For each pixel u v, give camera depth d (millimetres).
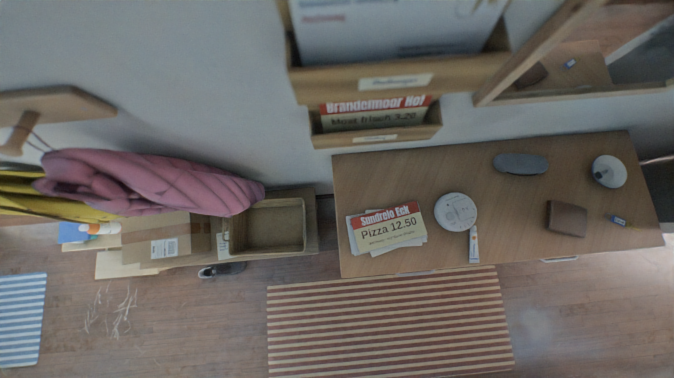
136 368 1396
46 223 1560
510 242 670
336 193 699
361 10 231
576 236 661
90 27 237
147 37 256
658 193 921
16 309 1454
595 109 559
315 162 791
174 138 511
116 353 1412
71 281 1490
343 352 1404
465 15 244
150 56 282
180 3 223
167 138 508
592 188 698
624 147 721
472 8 238
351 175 709
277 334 1423
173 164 559
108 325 1441
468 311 1443
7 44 246
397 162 715
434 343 1410
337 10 229
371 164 715
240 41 273
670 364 1386
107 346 1419
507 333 1418
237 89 362
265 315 1449
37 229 1552
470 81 293
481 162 714
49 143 479
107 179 431
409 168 712
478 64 261
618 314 1439
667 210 778
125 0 215
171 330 1435
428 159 717
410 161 716
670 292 1461
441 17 244
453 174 708
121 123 429
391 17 240
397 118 453
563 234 673
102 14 225
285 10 233
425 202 692
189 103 387
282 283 1483
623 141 725
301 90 280
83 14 224
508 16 271
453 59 250
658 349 1401
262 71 327
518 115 555
